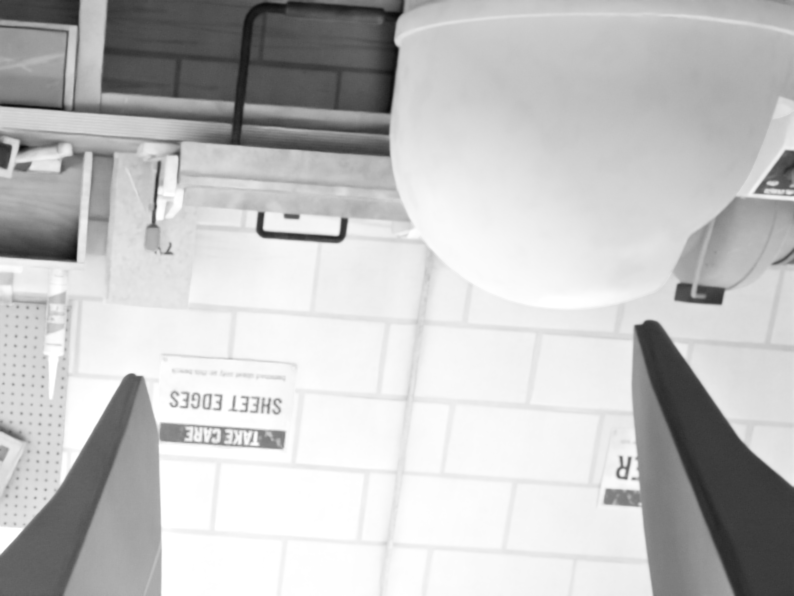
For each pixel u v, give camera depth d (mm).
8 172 2284
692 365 3036
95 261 2964
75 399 3048
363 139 2167
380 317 3003
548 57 1236
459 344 3019
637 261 1319
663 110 1215
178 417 3056
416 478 3105
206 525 3132
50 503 154
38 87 2168
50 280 2860
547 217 1296
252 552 3151
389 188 2129
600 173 1248
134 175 2636
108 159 2903
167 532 3138
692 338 3020
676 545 137
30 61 2157
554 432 3076
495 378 3041
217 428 3063
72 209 2898
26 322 2983
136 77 2857
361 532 3141
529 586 3179
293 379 3033
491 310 2999
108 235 2670
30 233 2912
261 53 2847
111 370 3031
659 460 141
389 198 2110
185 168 2119
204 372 3028
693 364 3035
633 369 155
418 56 1375
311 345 3018
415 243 2958
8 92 2169
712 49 1202
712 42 1200
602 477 3103
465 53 1301
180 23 2828
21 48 2151
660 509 144
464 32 1300
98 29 2155
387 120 2201
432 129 1352
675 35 1197
